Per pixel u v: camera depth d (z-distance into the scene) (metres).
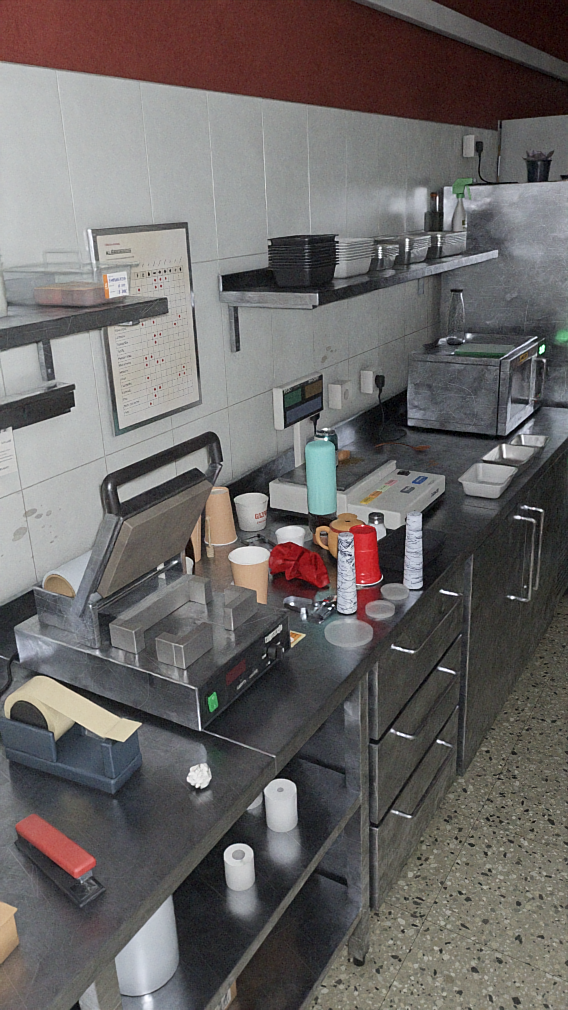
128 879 1.072
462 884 2.151
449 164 3.375
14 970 0.951
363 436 2.987
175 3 1.845
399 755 1.867
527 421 3.083
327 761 1.825
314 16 2.344
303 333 2.554
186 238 1.975
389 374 3.177
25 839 1.112
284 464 2.531
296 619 1.714
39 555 1.736
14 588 1.690
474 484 2.327
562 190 3.039
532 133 3.777
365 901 1.864
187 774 1.264
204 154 2.004
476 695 2.334
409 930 2.024
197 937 1.414
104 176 1.730
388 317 3.087
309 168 2.434
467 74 3.413
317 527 2.007
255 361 2.343
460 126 3.416
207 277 2.089
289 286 2.137
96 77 1.669
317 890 1.906
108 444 1.867
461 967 1.921
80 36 1.626
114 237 1.766
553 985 1.868
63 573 1.480
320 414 2.734
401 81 2.891
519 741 2.695
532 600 2.791
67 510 1.787
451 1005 1.833
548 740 2.694
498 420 2.860
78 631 1.450
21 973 0.947
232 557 1.723
